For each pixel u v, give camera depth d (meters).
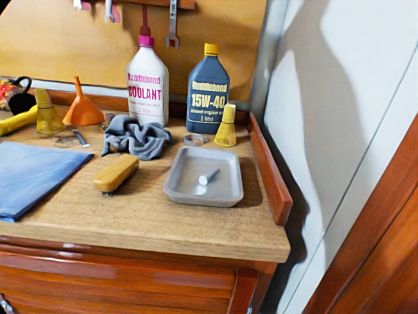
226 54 0.644
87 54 0.650
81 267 0.326
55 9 0.592
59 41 0.633
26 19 0.603
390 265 0.175
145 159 0.461
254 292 0.384
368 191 0.223
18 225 0.285
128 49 0.642
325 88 0.335
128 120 0.520
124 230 0.292
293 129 0.451
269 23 0.616
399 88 0.197
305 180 0.370
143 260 0.338
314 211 0.328
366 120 0.237
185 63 0.658
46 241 0.329
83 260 0.325
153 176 0.414
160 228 0.302
